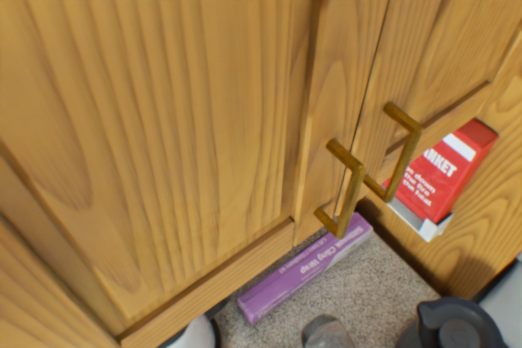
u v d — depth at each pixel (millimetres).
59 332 271
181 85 200
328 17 230
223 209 301
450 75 400
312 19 235
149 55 178
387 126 381
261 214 345
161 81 191
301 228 417
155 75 187
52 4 141
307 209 394
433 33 332
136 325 347
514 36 449
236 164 274
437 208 789
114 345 332
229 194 293
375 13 255
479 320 758
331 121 310
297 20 229
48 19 143
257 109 249
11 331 240
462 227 830
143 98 191
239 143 260
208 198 280
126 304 305
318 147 325
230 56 207
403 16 276
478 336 729
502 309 1633
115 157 204
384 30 277
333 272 975
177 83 198
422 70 360
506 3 370
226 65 210
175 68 191
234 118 241
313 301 939
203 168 254
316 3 226
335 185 397
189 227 289
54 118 170
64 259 240
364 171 316
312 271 922
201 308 393
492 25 383
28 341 256
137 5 160
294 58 249
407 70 332
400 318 919
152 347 382
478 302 1869
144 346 369
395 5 262
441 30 328
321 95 278
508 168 677
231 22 194
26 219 204
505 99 622
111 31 160
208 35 190
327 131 316
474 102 495
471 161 670
